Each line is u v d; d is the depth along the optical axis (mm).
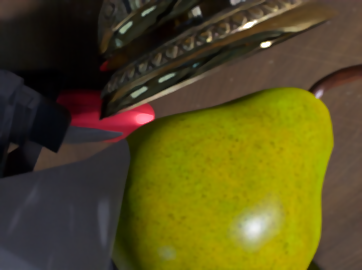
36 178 51
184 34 116
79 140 250
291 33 104
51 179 54
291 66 186
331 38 168
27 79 222
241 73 200
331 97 191
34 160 291
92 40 220
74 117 229
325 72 182
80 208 51
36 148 298
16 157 288
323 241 295
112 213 56
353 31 162
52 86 231
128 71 128
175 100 234
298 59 181
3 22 236
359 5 153
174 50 113
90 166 69
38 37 235
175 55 113
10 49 254
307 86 191
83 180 61
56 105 172
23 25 232
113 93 135
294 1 110
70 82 258
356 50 168
